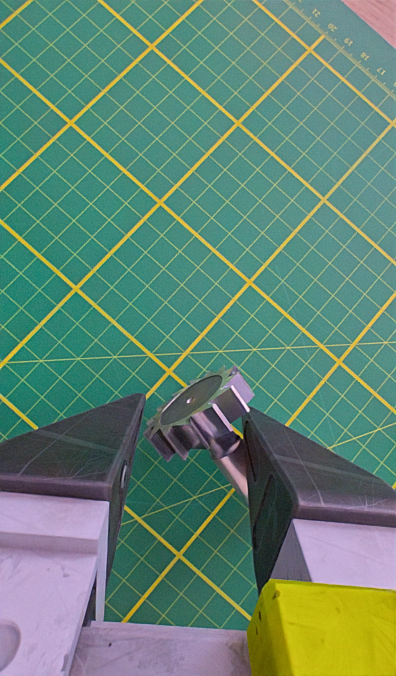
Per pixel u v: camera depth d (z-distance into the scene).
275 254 0.137
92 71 0.138
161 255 0.133
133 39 0.140
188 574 0.124
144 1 0.142
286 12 0.147
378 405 0.135
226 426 0.093
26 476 0.061
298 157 0.141
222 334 0.133
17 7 0.138
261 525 0.086
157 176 0.136
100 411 0.097
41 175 0.132
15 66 0.135
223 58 0.143
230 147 0.139
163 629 0.061
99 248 0.132
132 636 0.051
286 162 0.141
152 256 0.133
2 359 0.126
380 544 0.063
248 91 0.142
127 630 0.051
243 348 0.133
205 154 0.138
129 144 0.136
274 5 0.147
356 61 0.147
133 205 0.134
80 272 0.130
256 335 0.134
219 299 0.134
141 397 0.117
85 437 0.078
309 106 0.144
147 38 0.141
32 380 0.126
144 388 0.129
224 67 0.142
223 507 0.127
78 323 0.129
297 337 0.135
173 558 0.124
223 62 0.142
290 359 0.134
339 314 0.137
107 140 0.136
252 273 0.136
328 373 0.135
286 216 0.139
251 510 0.094
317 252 0.138
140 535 0.124
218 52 0.143
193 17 0.143
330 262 0.139
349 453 0.132
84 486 0.062
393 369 0.137
